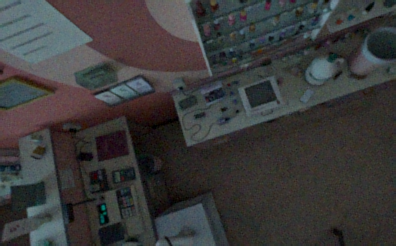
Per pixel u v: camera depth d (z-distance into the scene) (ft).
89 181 6.062
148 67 4.168
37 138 5.276
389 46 4.580
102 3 2.502
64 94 4.184
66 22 2.594
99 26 2.819
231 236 7.526
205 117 5.492
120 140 6.030
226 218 7.652
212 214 7.286
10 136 5.325
